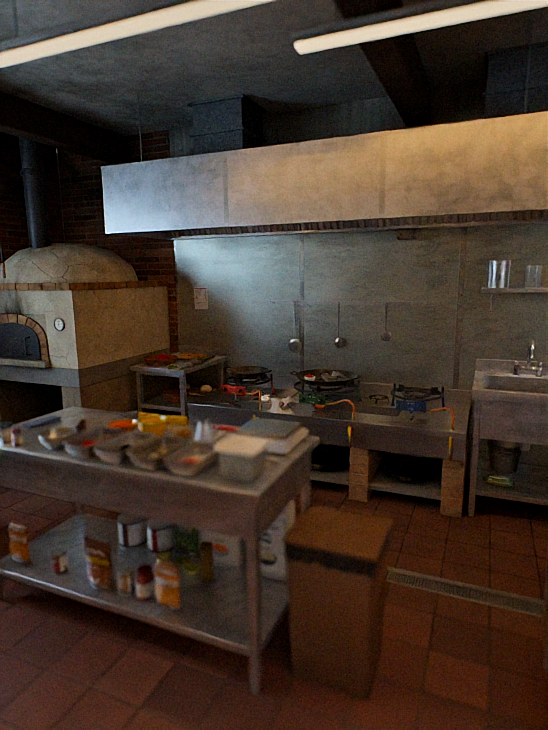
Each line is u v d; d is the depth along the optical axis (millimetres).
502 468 3656
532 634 2310
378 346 4166
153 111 4086
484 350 3840
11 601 2590
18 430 2343
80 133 4287
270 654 2208
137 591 2274
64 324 3858
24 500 3760
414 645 2254
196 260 4719
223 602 2254
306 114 4074
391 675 2084
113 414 2864
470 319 3843
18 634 2350
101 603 2270
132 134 4744
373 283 4093
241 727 1853
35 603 2571
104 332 4129
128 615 2214
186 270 4781
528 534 3187
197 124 3911
